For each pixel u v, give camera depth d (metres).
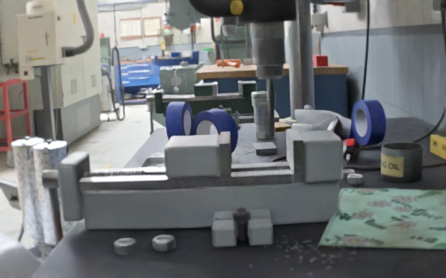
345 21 2.257
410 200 0.671
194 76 3.432
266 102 1.153
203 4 0.597
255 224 0.566
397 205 0.655
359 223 0.602
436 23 1.192
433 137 0.941
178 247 0.570
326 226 0.609
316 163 0.601
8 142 5.151
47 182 0.640
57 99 5.940
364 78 1.812
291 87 1.755
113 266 0.523
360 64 2.038
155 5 10.554
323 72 2.145
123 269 0.515
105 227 0.629
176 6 3.799
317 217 0.620
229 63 2.434
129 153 5.723
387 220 0.602
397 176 0.763
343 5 1.989
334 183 0.613
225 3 0.597
